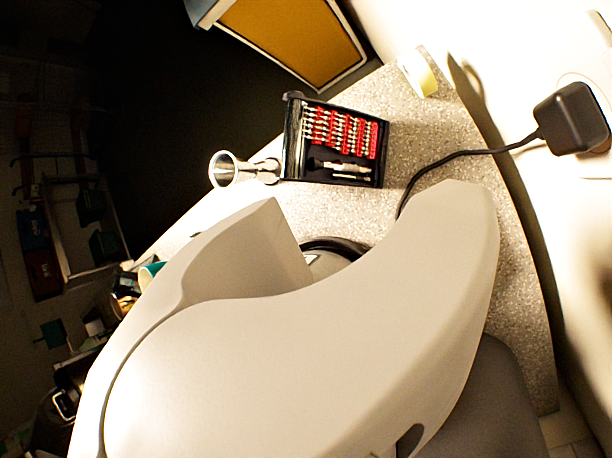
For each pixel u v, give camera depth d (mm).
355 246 316
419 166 279
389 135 288
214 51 1489
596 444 138
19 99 1414
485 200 61
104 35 2362
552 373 225
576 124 79
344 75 1133
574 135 82
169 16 1673
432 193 71
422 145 273
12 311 1261
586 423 173
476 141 244
